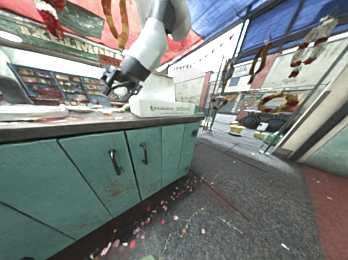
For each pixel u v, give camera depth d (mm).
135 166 337
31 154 168
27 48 2143
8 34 1530
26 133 153
